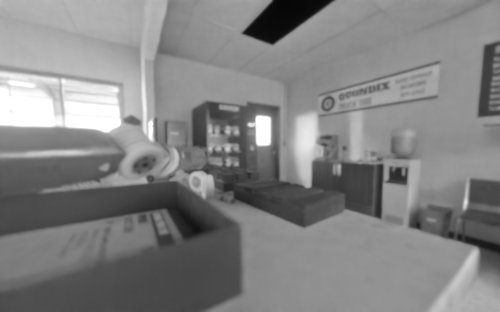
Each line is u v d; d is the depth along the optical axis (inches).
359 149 125.89
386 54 110.69
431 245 9.29
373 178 102.17
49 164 7.89
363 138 123.45
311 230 10.97
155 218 11.70
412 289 6.43
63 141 8.43
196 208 10.14
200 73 137.45
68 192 11.07
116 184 24.54
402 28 96.97
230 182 20.39
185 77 132.01
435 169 94.49
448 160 90.47
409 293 6.26
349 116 130.87
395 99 106.73
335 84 138.94
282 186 16.10
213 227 8.00
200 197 9.49
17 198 10.01
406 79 102.15
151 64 97.40
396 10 84.43
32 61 93.04
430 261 8.00
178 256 5.00
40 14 86.63
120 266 4.32
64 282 3.82
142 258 4.55
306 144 164.24
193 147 19.12
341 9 83.76
